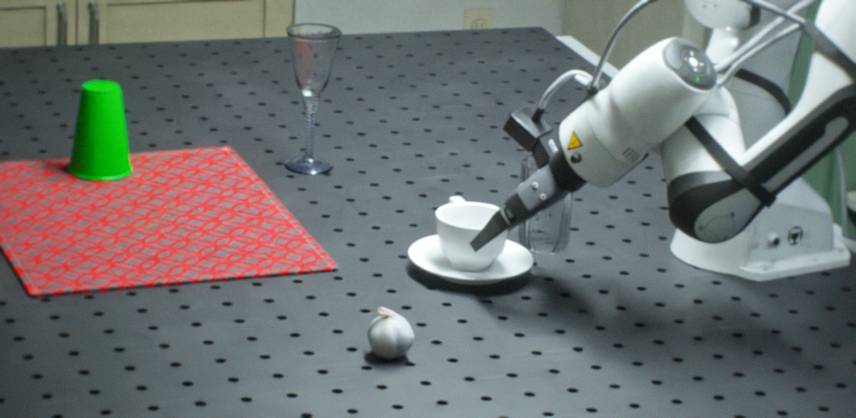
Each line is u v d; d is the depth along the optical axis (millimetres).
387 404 2562
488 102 3596
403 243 3018
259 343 2695
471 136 3438
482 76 3721
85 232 2973
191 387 2573
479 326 2780
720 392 2646
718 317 2854
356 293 2852
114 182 3151
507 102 3602
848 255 3047
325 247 2988
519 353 2713
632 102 2730
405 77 3691
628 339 2771
